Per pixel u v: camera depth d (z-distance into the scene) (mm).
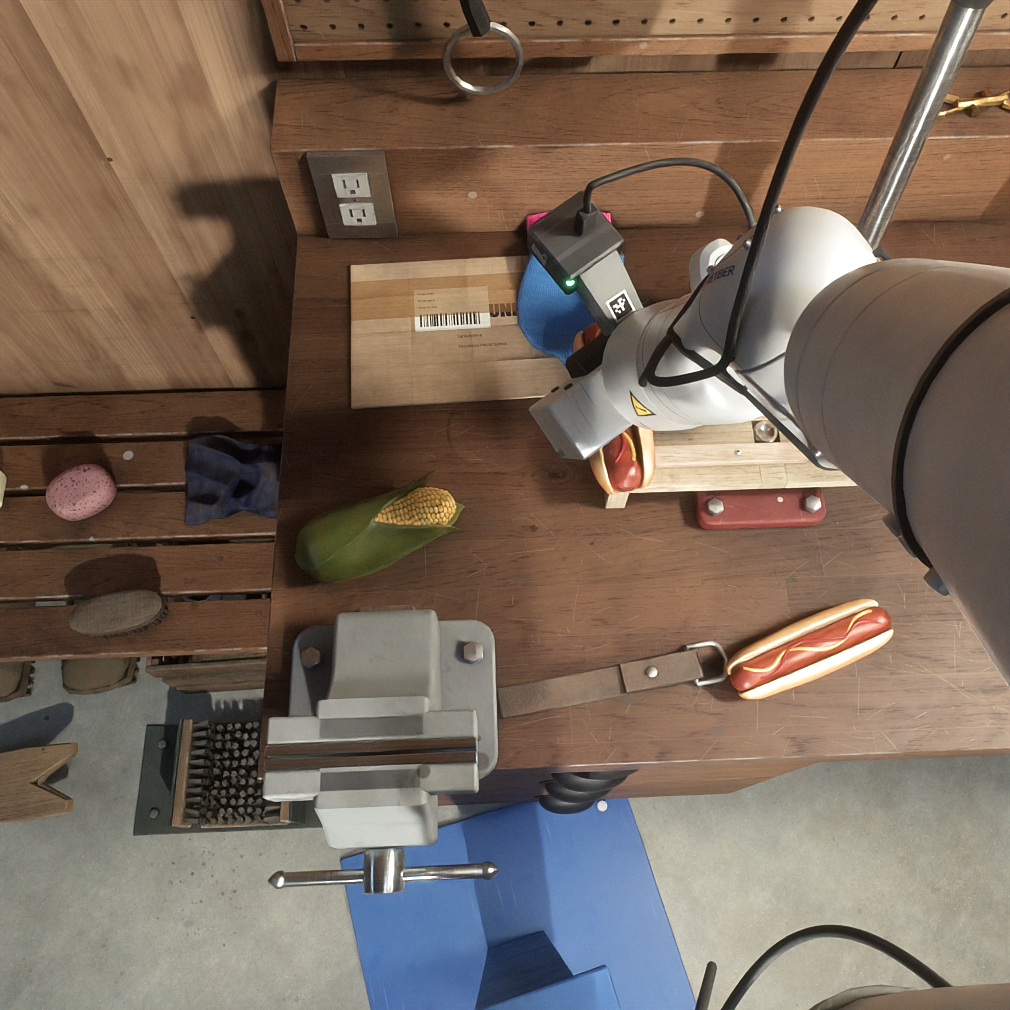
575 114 807
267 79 823
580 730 698
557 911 1452
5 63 797
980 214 901
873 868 1496
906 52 824
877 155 819
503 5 740
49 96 831
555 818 1510
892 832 1519
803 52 789
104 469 1237
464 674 700
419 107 808
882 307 224
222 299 1129
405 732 573
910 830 1521
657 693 710
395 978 1410
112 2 745
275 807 1432
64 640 1168
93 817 1512
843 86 826
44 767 1473
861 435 211
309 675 698
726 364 340
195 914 1454
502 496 778
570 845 1493
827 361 240
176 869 1481
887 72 834
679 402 430
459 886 1465
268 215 991
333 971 1424
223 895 1466
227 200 967
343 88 816
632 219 887
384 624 657
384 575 747
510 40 731
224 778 1516
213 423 1301
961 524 142
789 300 314
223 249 1041
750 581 750
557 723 700
